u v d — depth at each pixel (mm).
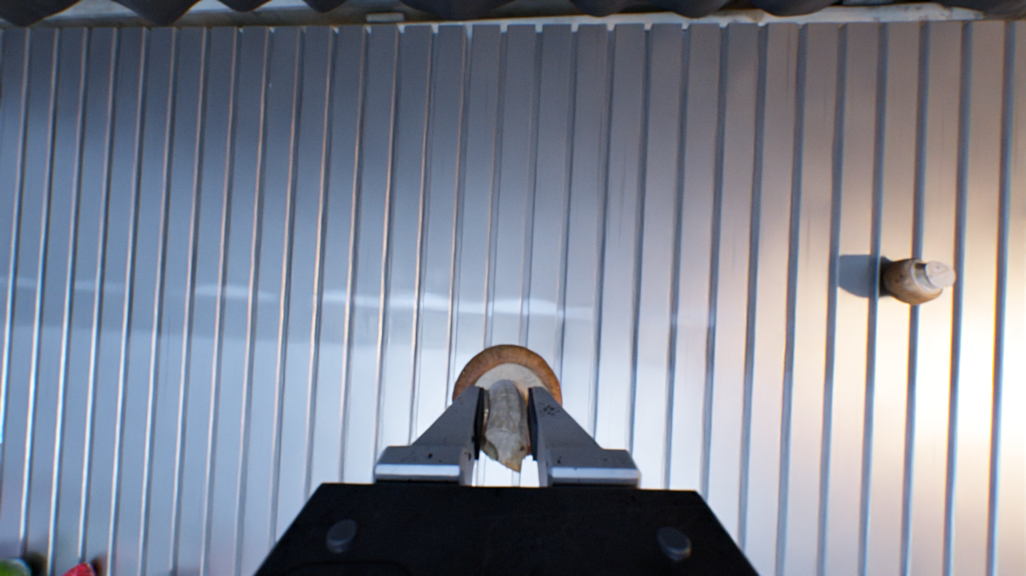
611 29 584
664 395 396
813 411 384
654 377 397
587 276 404
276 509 440
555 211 408
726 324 392
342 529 73
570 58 422
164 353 442
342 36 431
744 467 394
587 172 406
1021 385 369
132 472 442
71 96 457
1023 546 366
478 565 67
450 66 420
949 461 378
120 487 451
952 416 377
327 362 426
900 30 383
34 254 458
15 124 463
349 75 430
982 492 370
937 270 343
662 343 397
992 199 374
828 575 380
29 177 460
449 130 419
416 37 424
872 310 385
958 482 372
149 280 445
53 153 464
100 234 451
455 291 428
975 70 377
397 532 74
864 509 382
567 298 406
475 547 70
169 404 440
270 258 433
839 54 395
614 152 404
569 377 404
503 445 138
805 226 387
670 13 579
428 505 81
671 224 398
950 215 377
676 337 396
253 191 436
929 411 375
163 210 446
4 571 416
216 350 438
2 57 470
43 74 461
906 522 378
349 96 429
